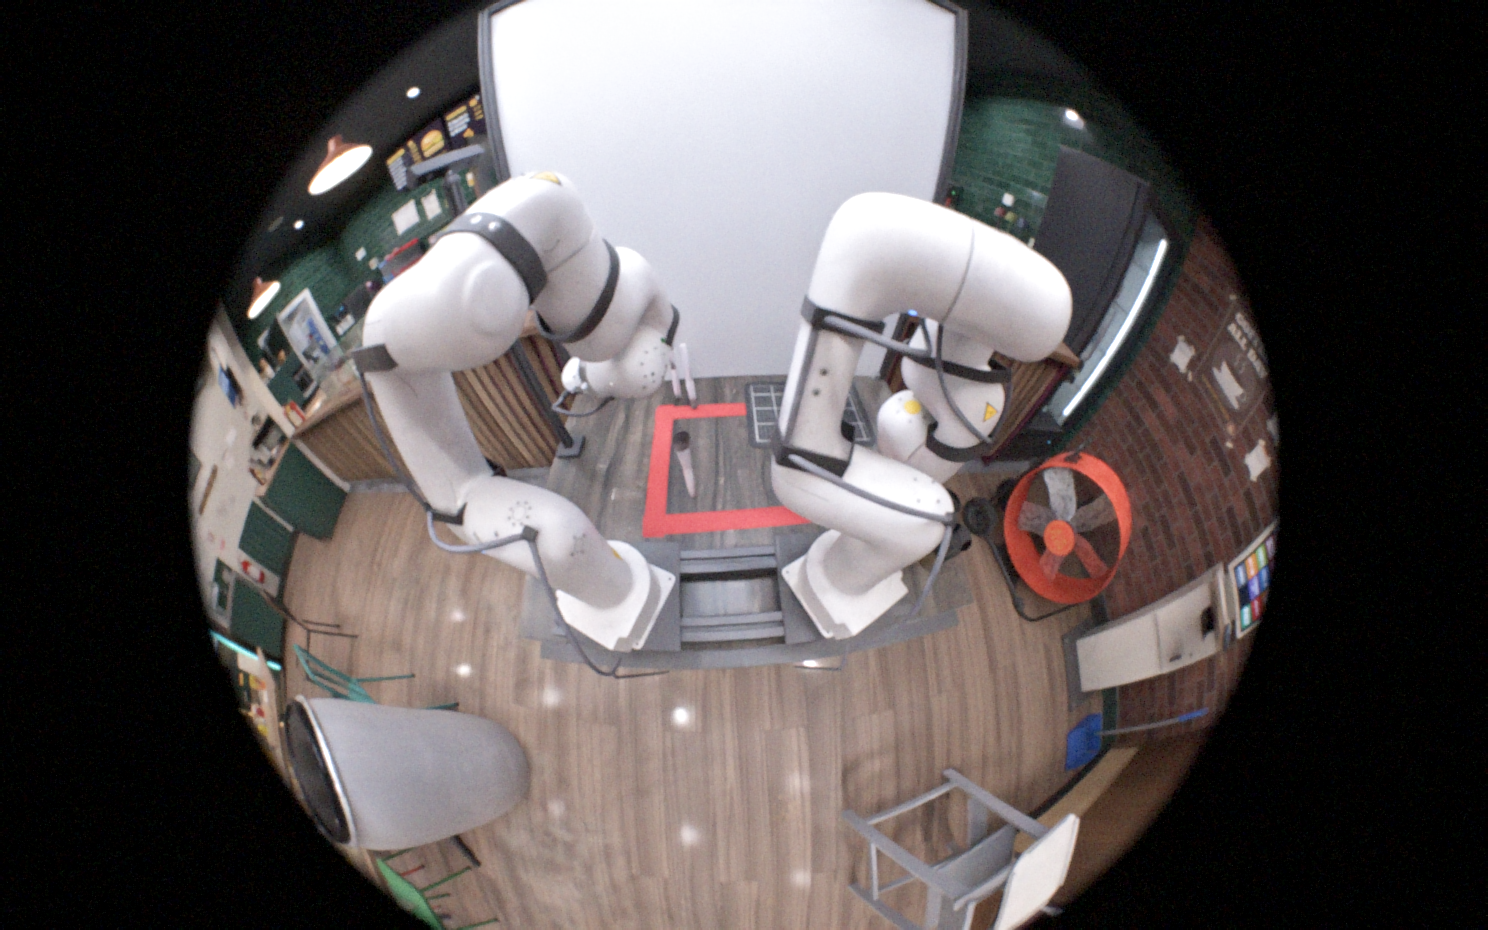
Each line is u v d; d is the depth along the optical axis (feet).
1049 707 2.417
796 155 1.147
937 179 1.113
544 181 0.364
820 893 1.360
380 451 3.777
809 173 1.246
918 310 0.516
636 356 1.044
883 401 2.482
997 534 4.312
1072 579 2.897
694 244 1.652
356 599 3.198
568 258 0.536
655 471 2.088
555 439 4.145
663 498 1.973
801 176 1.267
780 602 1.613
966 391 0.759
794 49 0.499
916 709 2.967
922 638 3.520
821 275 0.525
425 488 0.640
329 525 3.864
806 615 1.430
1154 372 1.660
